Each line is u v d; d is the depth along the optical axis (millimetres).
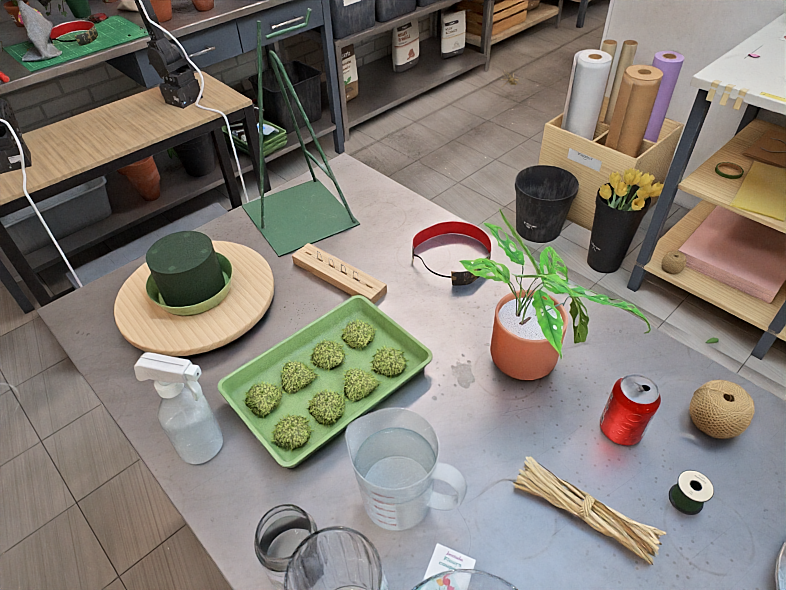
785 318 1904
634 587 724
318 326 1027
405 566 751
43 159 1742
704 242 2212
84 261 2571
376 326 1050
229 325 1020
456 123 3348
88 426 1950
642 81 2109
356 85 3351
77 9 2257
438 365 985
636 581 729
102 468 1836
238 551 772
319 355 983
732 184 1947
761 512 786
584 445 868
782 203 1857
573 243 2546
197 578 1586
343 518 800
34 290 1795
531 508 801
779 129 2192
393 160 3084
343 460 863
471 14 3867
